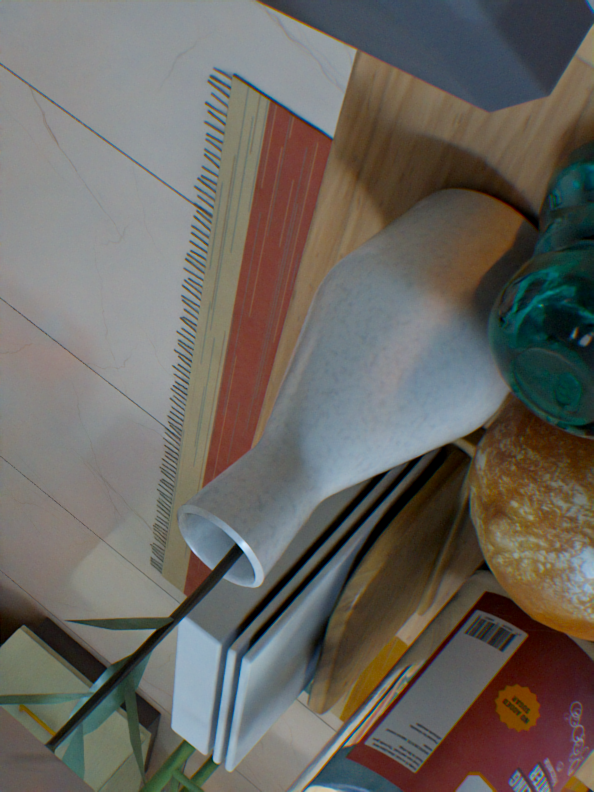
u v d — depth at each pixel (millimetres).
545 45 73
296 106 1850
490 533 562
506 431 557
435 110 522
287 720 3212
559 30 73
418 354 499
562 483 534
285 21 1762
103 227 2360
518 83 74
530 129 498
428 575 711
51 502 3298
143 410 2692
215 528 513
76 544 3366
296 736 3238
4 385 3043
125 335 2549
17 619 4041
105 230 2362
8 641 3769
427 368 500
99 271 2462
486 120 508
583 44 460
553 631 618
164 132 2077
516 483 546
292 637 625
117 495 3026
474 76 73
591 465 531
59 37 2096
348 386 500
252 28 1809
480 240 513
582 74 468
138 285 2406
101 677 481
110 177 2248
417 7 64
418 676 621
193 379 2481
